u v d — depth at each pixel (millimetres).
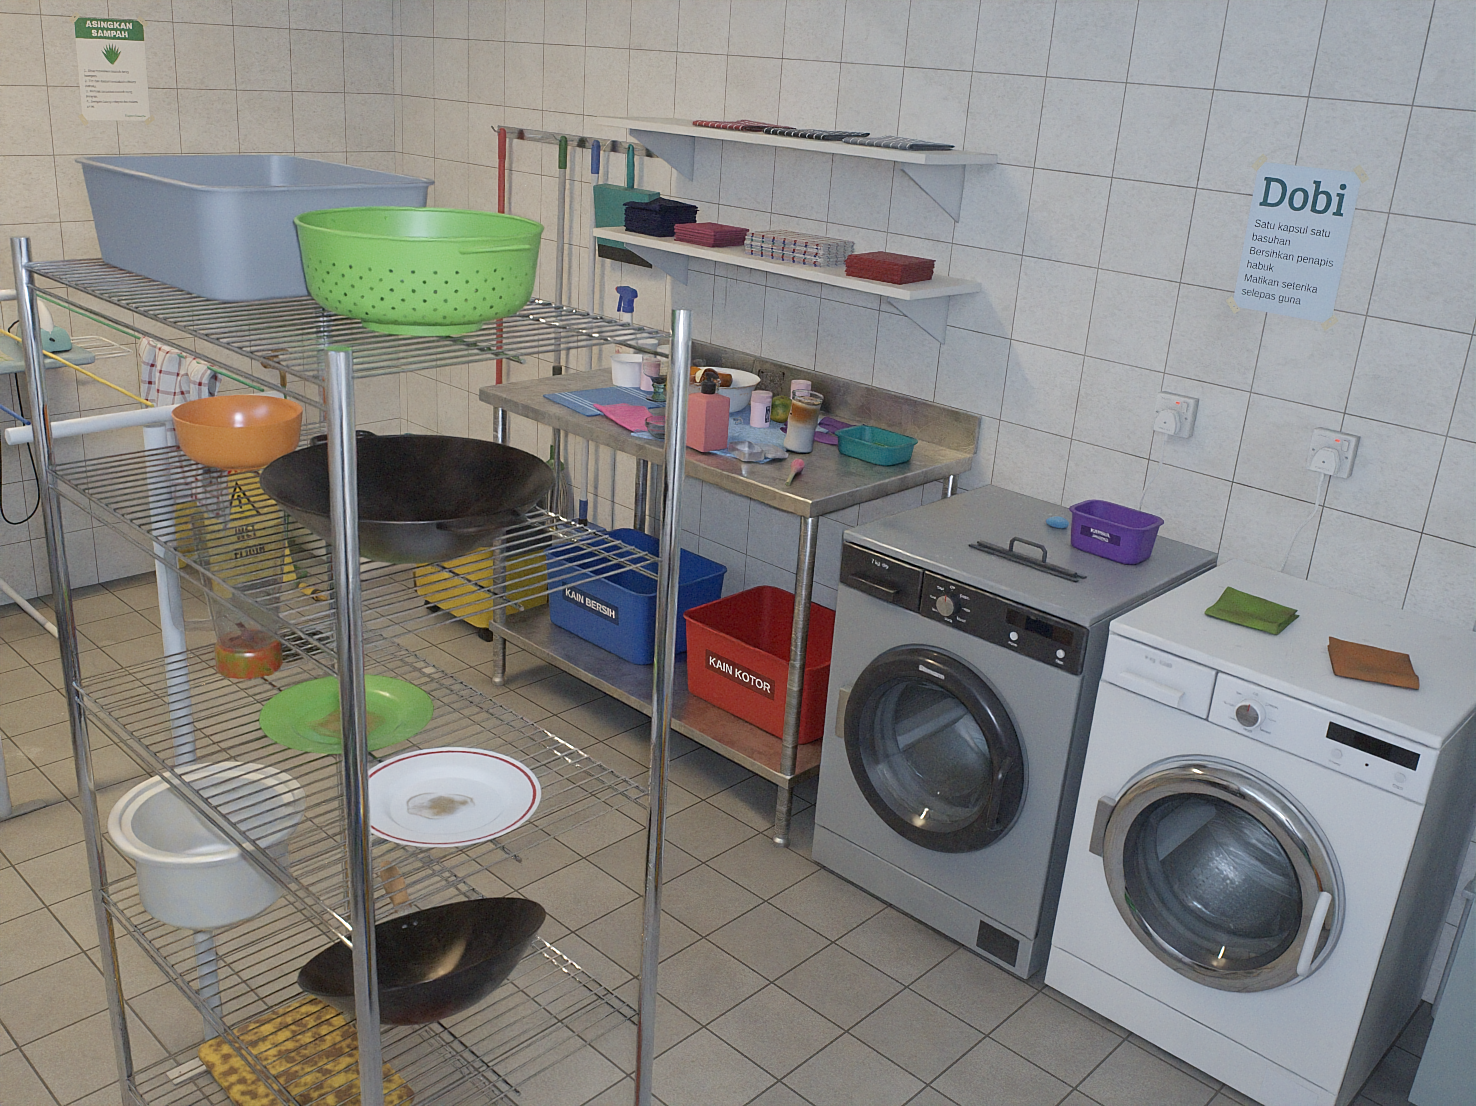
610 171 3982
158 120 4102
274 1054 2158
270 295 1494
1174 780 2372
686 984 2689
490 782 1657
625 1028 2554
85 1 3844
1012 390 3174
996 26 2994
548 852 3101
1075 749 2581
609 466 4280
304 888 1440
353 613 1233
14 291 2758
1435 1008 2720
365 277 1294
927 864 2867
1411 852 2155
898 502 3489
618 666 3612
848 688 2894
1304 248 2626
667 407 1483
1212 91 2688
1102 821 2518
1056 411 3103
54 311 4040
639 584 4028
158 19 4012
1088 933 2633
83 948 2655
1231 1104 2458
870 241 3370
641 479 4086
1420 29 2396
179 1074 2344
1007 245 3098
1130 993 2595
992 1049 2564
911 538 2804
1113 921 2585
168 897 1857
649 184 3878
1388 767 2139
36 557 4217
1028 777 2637
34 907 2766
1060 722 2549
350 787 1296
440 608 4393
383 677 1881
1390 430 2589
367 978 1378
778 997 2670
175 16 4046
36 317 1673
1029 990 2740
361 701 1269
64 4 3805
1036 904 2683
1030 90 2970
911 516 2944
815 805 3379
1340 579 2721
